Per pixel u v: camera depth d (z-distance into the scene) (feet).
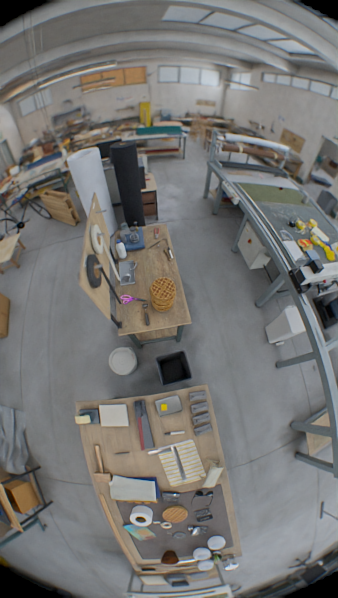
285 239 6.295
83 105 17.714
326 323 7.484
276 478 4.288
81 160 5.569
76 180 6.434
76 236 10.057
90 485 4.173
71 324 7.484
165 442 3.238
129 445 3.162
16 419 4.995
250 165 9.250
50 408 5.660
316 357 4.326
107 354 6.959
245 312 7.937
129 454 3.050
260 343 7.263
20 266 9.035
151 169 14.285
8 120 12.225
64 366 6.590
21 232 10.601
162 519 2.106
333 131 7.675
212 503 2.367
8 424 4.817
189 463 2.977
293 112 10.551
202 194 12.224
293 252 5.985
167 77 16.245
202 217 10.878
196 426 3.428
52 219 11.045
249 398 6.193
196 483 2.704
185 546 1.509
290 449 4.922
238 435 5.488
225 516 2.098
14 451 4.071
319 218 7.411
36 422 5.239
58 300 8.018
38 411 5.503
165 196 11.956
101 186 7.227
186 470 2.885
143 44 6.270
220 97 20.362
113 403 3.623
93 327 7.469
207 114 23.629
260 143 7.740
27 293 8.155
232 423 5.743
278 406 5.945
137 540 1.604
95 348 7.047
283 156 8.503
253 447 5.184
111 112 20.871
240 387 6.421
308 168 13.282
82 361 6.755
